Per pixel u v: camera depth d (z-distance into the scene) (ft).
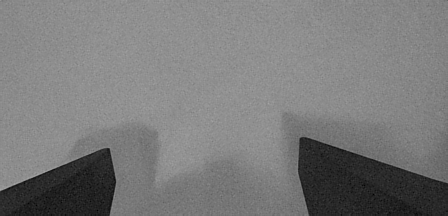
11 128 0.532
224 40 0.497
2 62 0.535
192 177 0.499
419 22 0.467
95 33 0.519
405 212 0.175
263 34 0.491
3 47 0.535
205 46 0.500
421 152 0.465
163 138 0.505
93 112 0.517
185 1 0.504
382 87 0.472
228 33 0.496
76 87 0.521
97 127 0.516
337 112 0.478
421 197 0.179
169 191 0.503
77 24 0.522
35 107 0.528
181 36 0.504
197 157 0.499
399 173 0.216
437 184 0.195
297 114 0.484
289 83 0.486
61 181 0.234
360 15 0.476
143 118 0.508
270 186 0.487
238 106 0.493
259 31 0.491
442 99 0.463
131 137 0.510
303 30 0.485
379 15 0.473
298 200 0.482
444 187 0.190
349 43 0.477
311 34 0.483
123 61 0.513
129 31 0.513
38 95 0.528
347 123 0.476
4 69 0.535
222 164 0.495
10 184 0.531
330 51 0.480
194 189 0.499
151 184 0.506
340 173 0.237
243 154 0.492
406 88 0.468
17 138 0.530
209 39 0.499
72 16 0.523
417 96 0.466
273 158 0.487
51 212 0.221
